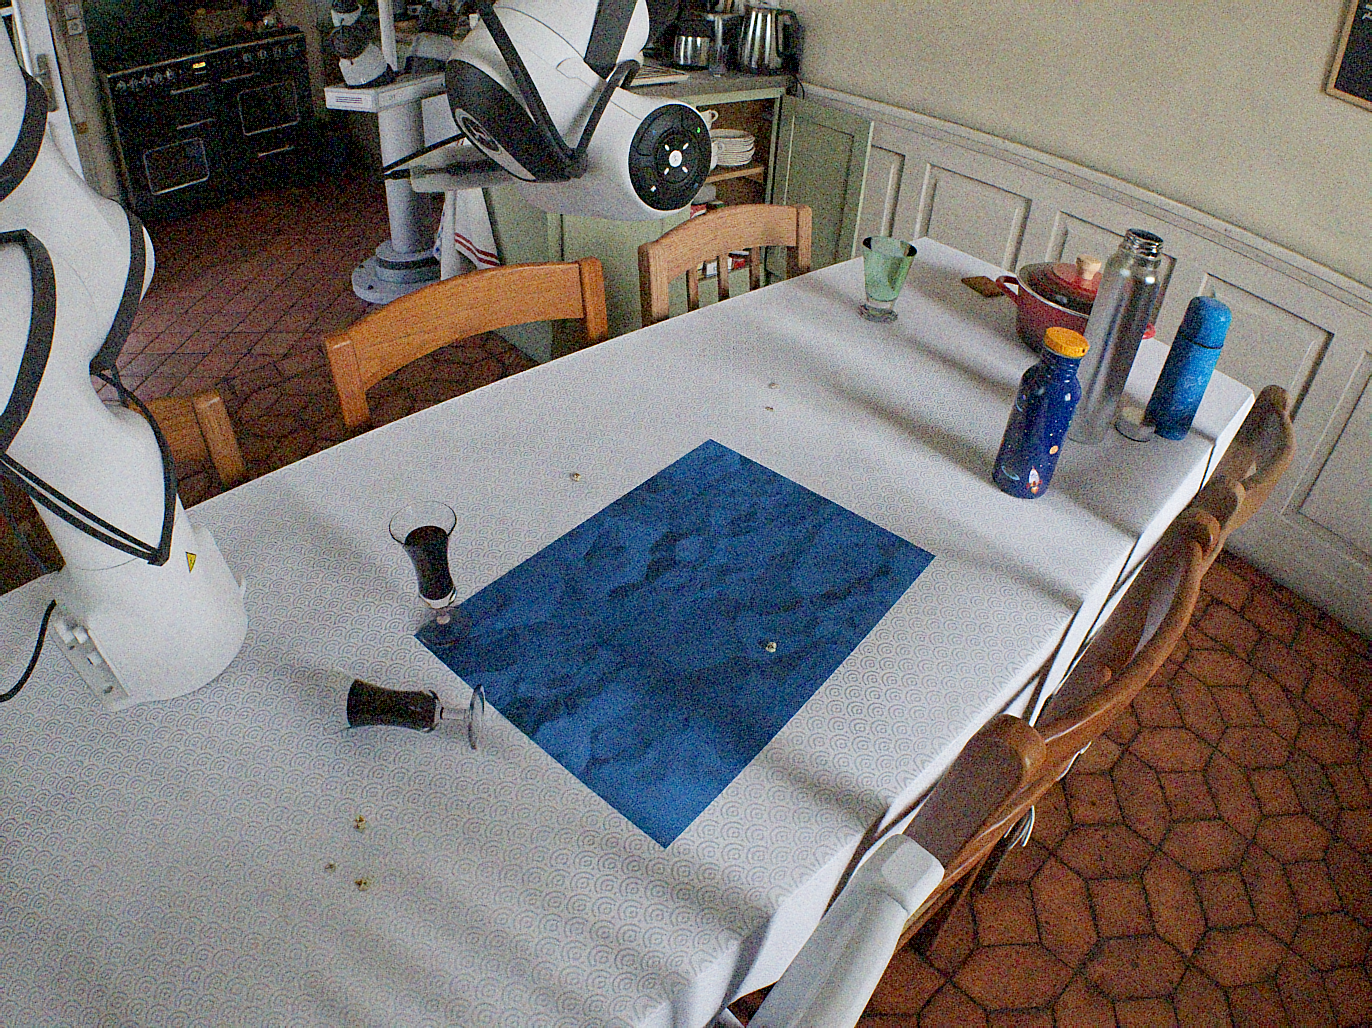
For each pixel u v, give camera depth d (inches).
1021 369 44.42
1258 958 44.84
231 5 143.14
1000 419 39.93
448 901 19.90
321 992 17.51
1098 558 31.68
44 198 16.25
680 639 27.67
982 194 87.27
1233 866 50.81
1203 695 64.01
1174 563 24.43
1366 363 61.13
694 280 50.64
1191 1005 42.87
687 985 18.51
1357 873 49.04
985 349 46.04
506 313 42.60
